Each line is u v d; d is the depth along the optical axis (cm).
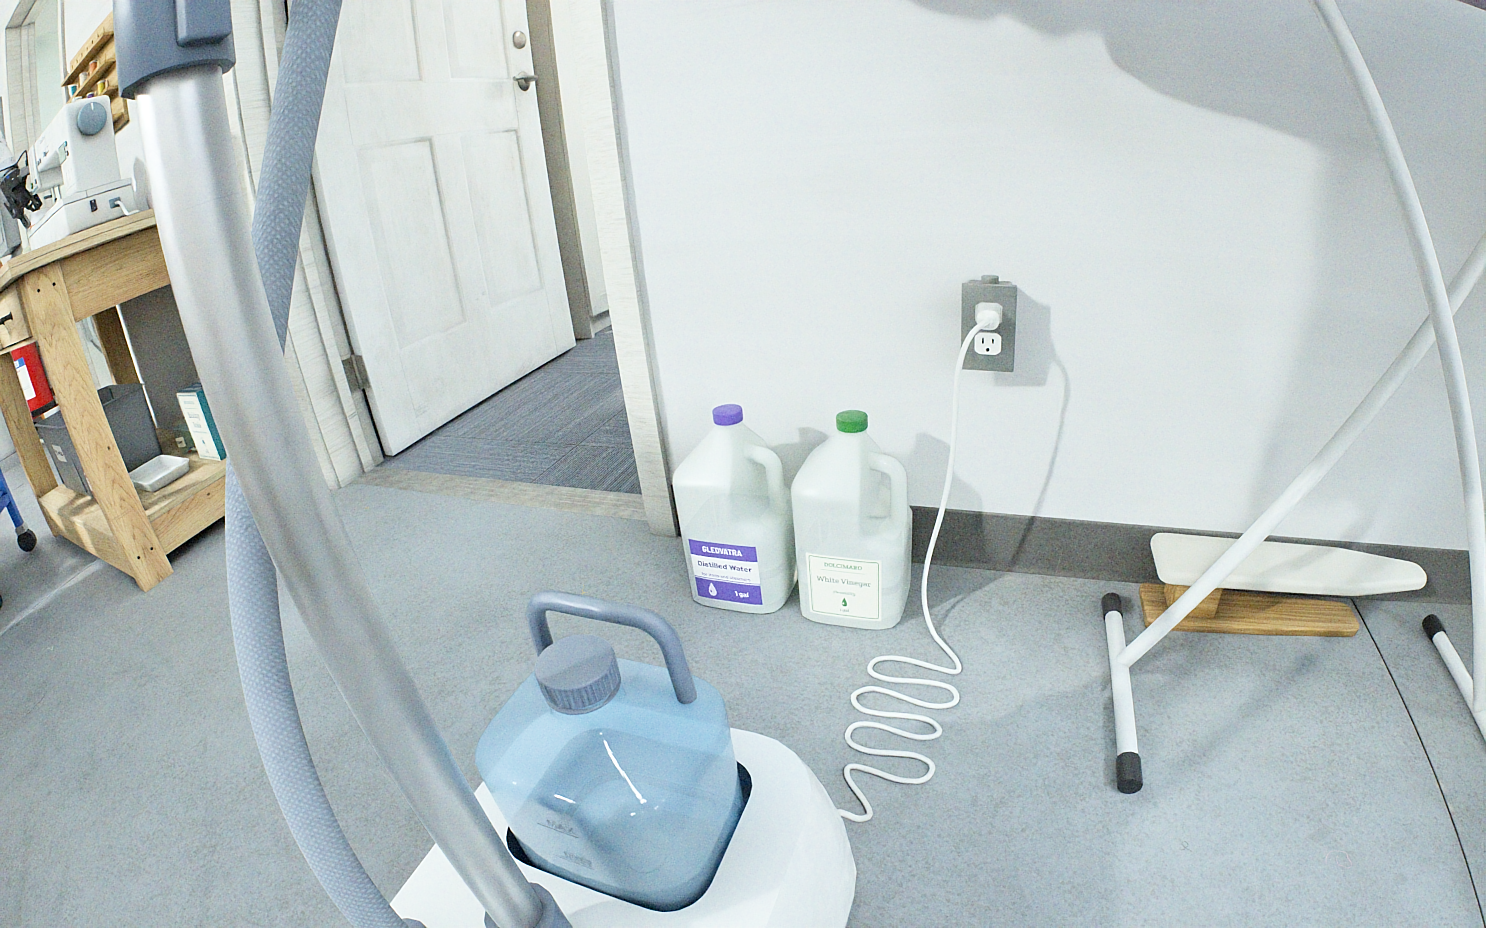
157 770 70.3
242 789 69.7
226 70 14.5
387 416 159.3
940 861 61.8
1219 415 83.0
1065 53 68.9
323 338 140.4
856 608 93.6
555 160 220.2
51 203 177.4
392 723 23.3
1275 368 77.5
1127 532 95.1
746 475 96.0
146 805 64.4
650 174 92.1
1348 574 76.6
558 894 38.2
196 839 61.3
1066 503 96.5
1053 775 69.4
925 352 92.8
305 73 23.5
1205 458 86.4
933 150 79.7
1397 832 51.6
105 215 94.0
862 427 87.6
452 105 163.6
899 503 91.3
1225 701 74.4
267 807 67.6
